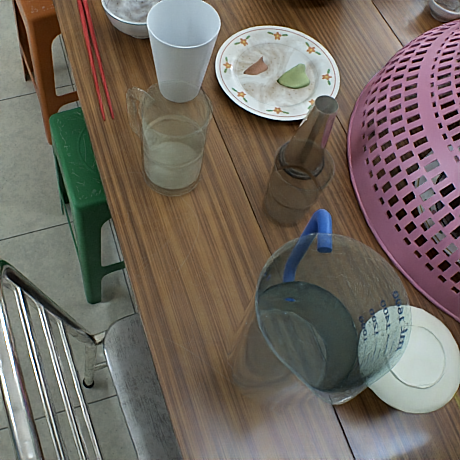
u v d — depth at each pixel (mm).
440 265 613
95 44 727
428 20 809
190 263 593
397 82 617
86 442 1181
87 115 678
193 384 533
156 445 780
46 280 1352
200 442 508
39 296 579
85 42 736
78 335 765
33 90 1631
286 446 511
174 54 595
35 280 1350
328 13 797
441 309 583
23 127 1565
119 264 1196
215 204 630
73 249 1396
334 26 785
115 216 614
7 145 1532
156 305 568
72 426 540
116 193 628
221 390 532
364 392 540
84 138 1021
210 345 552
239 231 616
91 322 1310
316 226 441
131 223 611
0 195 1455
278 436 515
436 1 818
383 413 531
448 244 538
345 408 531
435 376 471
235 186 643
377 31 787
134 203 623
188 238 607
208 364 543
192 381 534
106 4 714
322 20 789
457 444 520
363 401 535
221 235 612
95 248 1095
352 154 662
